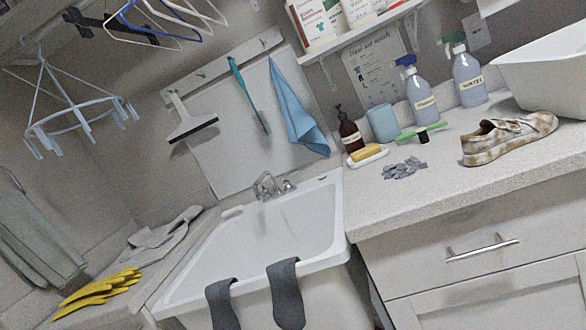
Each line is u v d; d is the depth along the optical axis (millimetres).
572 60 538
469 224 607
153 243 1140
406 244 640
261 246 1255
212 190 1359
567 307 645
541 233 592
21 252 946
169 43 1174
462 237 618
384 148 990
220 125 1248
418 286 670
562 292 635
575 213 571
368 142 1171
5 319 878
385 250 652
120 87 1261
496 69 1028
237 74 1114
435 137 888
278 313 722
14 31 990
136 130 1315
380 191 717
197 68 1190
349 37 865
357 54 1091
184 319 812
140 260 1046
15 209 960
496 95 994
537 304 652
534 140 606
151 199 1421
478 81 954
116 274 940
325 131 1195
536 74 647
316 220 1182
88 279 1136
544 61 580
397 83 1105
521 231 596
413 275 662
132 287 877
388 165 806
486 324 686
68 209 1194
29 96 1222
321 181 1172
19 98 1183
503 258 620
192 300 764
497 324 682
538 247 602
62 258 1016
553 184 559
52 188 1168
